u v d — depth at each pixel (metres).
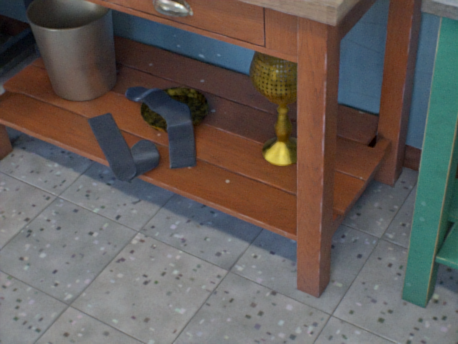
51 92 2.438
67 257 2.185
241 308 2.024
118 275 2.126
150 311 2.031
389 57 2.054
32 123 2.328
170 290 2.079
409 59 2.041
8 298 2.087
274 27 1.577
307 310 2.008
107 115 2.324
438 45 1.513
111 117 2.316
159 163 2.167
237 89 2.400
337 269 2.103
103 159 2.191
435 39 2.063
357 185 2.062
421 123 2.252
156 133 2.264
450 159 1.663
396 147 2.225
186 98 2.377
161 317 2.015
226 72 2.469
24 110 2.377
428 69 2.130
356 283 2.065
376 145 2.204
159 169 2.148
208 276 2.108
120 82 2.459
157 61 2.534
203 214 2.281
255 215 2.000
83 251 2.198
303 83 1.617
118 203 2.333
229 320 1.997
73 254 2.192
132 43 2.620
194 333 1.973
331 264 2.117
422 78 2.158
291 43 1.578
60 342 1.974
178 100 2.371
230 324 1.988
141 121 2.308
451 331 1.938
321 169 1.740
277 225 1.970
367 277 2.078
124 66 2.524
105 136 2.252
